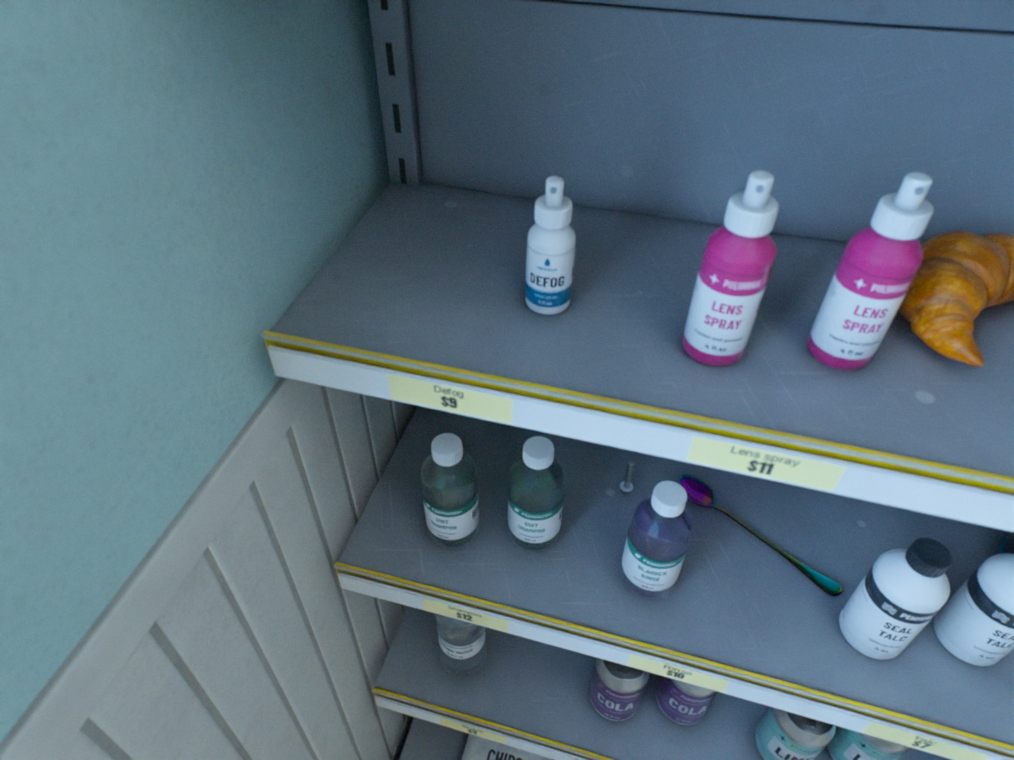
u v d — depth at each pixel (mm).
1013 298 514
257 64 468
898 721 611
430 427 850
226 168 456
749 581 702
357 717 960
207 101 427
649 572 651
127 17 360
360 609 884
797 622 671
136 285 398
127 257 388
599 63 549
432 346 490
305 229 567
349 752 955
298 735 768
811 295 536
